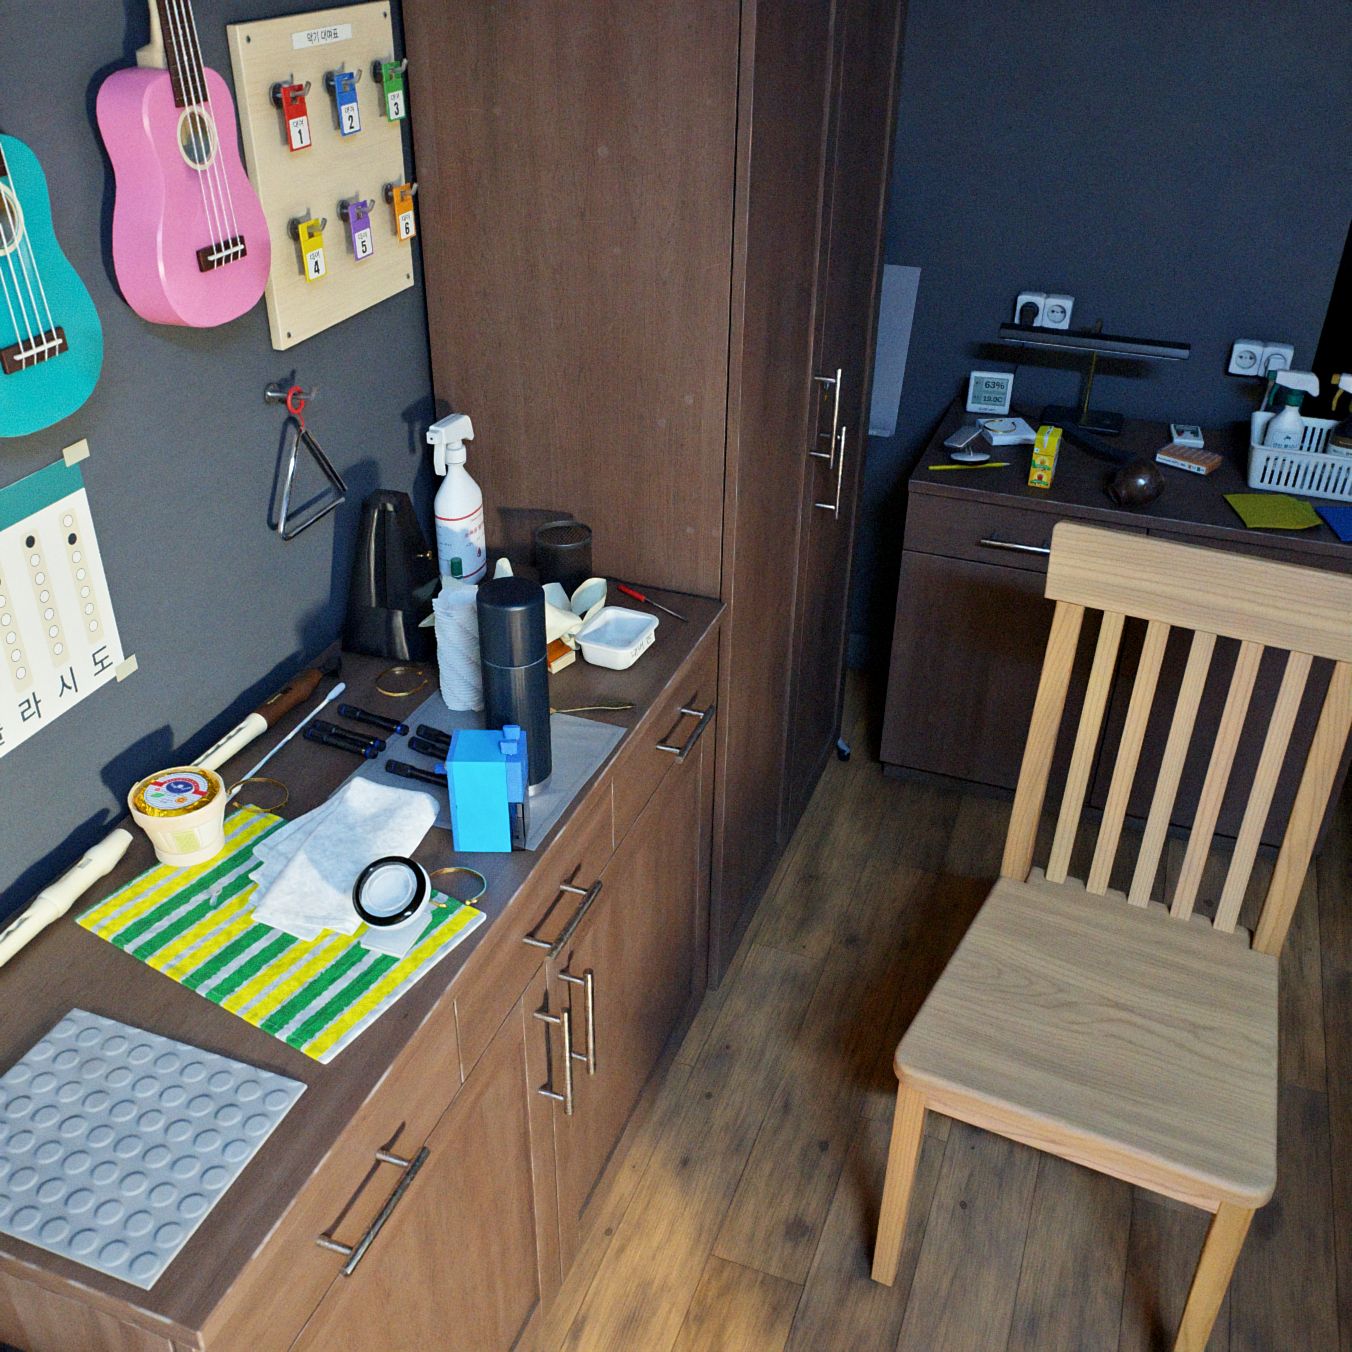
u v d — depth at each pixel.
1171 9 2.528
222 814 1.431
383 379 1.857
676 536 1.937
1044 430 2.553
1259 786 1.859
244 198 1.378
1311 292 2.677
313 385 1.706
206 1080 1.179
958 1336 1.907
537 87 1.690
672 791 1.912
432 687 1.741
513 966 1.463
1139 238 2.740
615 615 1.845
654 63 1.625
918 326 2.987
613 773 1.616
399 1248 1.343
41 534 1.324
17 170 1.112
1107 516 2.508
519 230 1.793
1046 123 2.698
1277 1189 2.122
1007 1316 1.934
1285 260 2.665
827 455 2.218
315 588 1.800
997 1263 2.006
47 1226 1.053
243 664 1.681
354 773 1.577
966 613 2.721
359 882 1.314
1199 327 2.782
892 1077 2.309
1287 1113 2.251
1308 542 2.401
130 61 1.316
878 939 2.601
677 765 1.910
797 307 2.011
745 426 1.846
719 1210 2.080
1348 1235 2.053
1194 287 2.748
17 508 1.289
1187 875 1.945
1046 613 2.659
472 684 1.677
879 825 2.906
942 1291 1.966
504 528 2.038
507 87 1.704
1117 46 2.589
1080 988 1.856
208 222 1.334
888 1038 2.385
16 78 1.196
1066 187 2.742
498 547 2.059
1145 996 1.843
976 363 2.982
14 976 1.290
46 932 1.343
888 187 2.403
